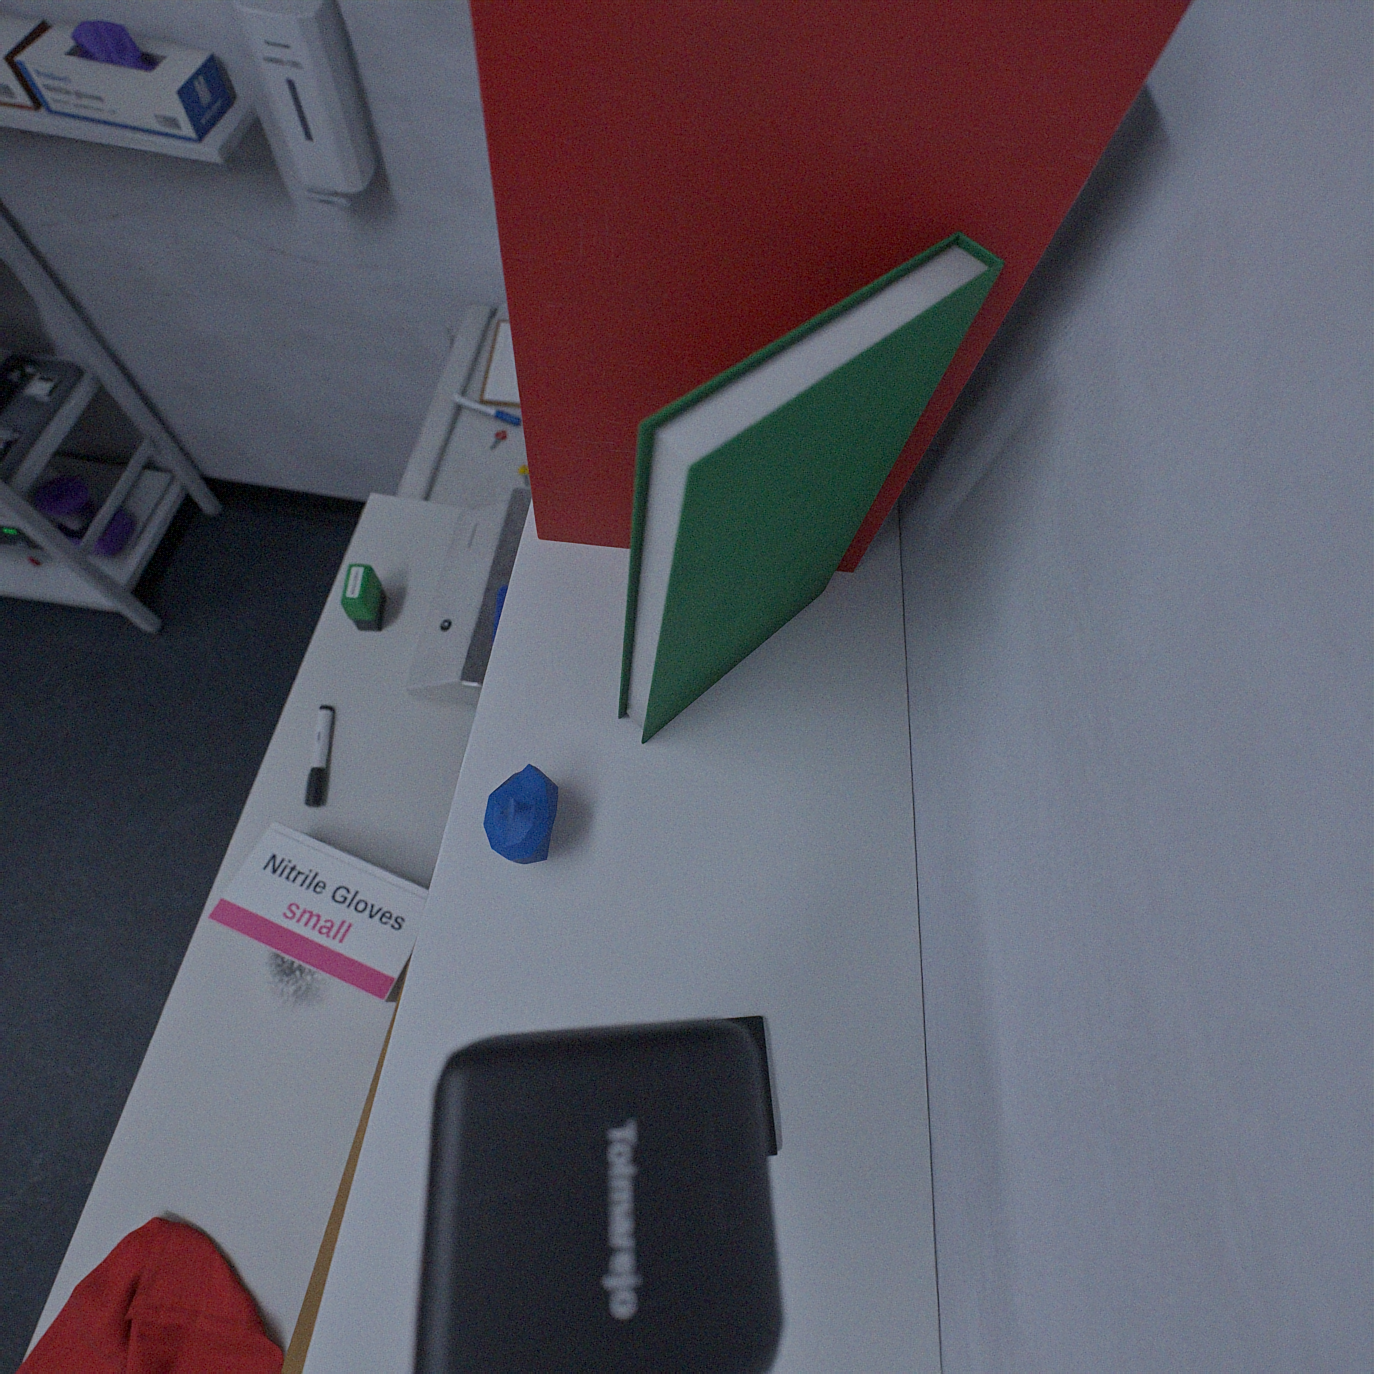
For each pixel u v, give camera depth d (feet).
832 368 0.705
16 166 4.116
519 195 0.819
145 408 5.639
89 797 5.491
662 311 0.945
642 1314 0.426
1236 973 0.574
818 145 0.755
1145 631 0.737
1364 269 0.551
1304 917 0.524
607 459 1.208
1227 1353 0.535
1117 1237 0.658
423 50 3.384
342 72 3.384
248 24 3.103
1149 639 0.729
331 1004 2.493
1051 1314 0.730
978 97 0.709
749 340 0.979
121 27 3.270
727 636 1.127
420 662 2.951
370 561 3.326
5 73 3.288
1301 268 0.609
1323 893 0.513
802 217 0.824
